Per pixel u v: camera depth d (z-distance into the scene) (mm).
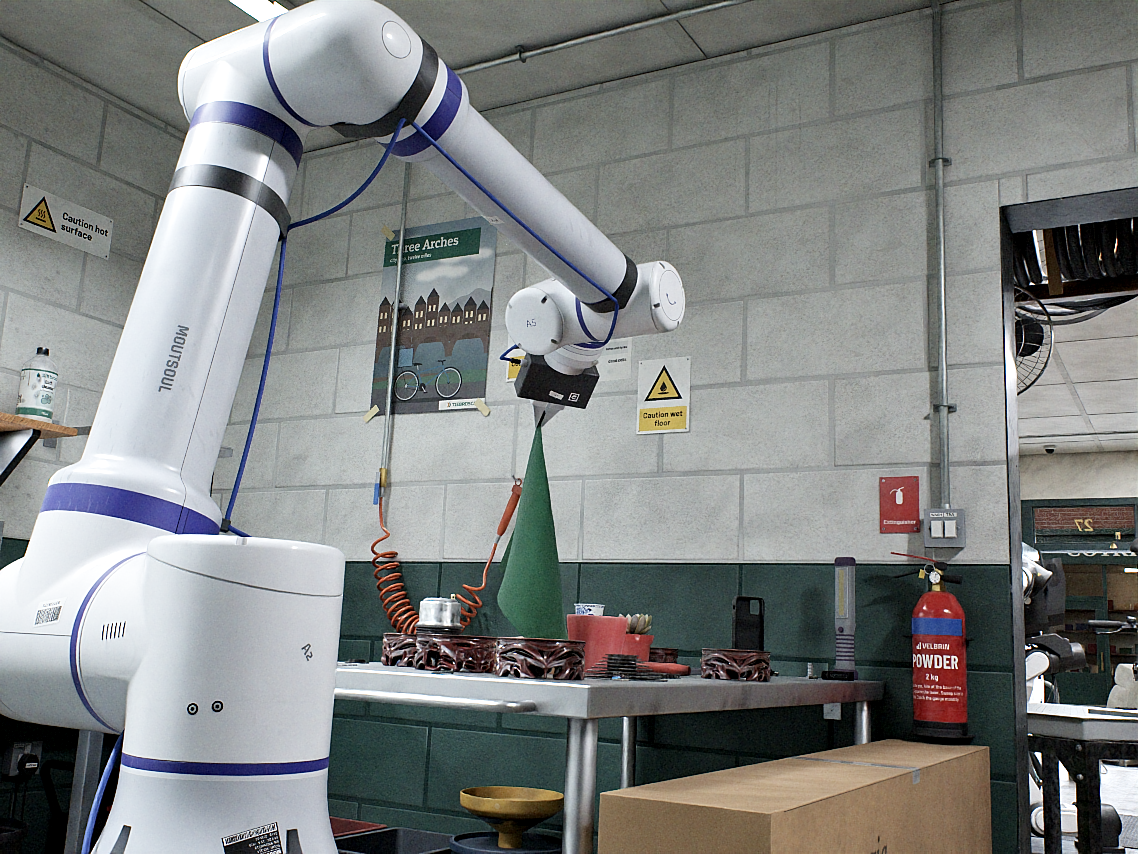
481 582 3085
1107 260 2871
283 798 830
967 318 2568
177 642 830
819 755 1917
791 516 2684
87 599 907
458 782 3000
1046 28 2606
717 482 2796
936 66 2691
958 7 2724
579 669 1456
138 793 817
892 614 2524
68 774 3164
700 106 3032
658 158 3066
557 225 1370
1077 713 3062
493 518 3106
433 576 3170
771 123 2915
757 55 2976
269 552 848
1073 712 3123
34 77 3190
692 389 2882
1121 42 2516
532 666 1527
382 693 1389
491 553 3038
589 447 2998
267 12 2816
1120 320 7064
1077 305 4098
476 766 2982
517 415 3135
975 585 2448
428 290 3376
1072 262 2905
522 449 3103
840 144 2808
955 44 2709
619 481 2933
